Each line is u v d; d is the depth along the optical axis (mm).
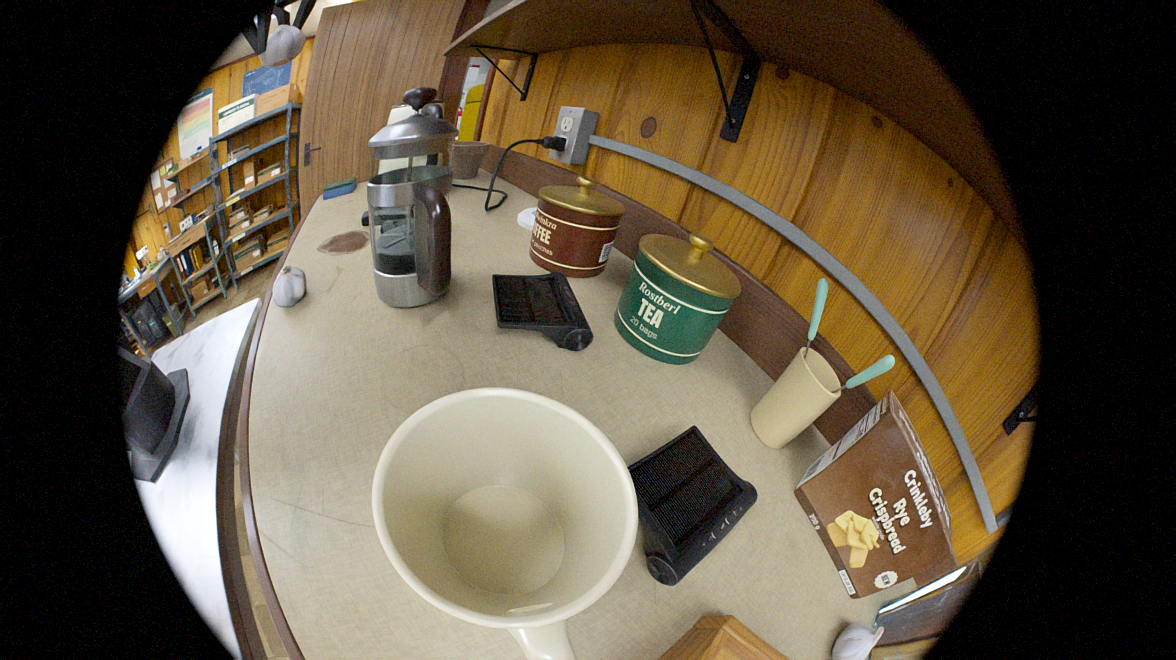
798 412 194
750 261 307
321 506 106
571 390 230
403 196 171
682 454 177
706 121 269
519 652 85
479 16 677
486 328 256
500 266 337
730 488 165
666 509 147
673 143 322
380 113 890
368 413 166
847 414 222
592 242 322
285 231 1413
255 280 1262
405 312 246
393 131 134
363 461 141
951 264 72
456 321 254
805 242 231
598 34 251
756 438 233
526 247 387
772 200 253
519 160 578
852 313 213
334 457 133
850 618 70
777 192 244
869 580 79
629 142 376
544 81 448
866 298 185
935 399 110
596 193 344
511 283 270
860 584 87
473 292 289
